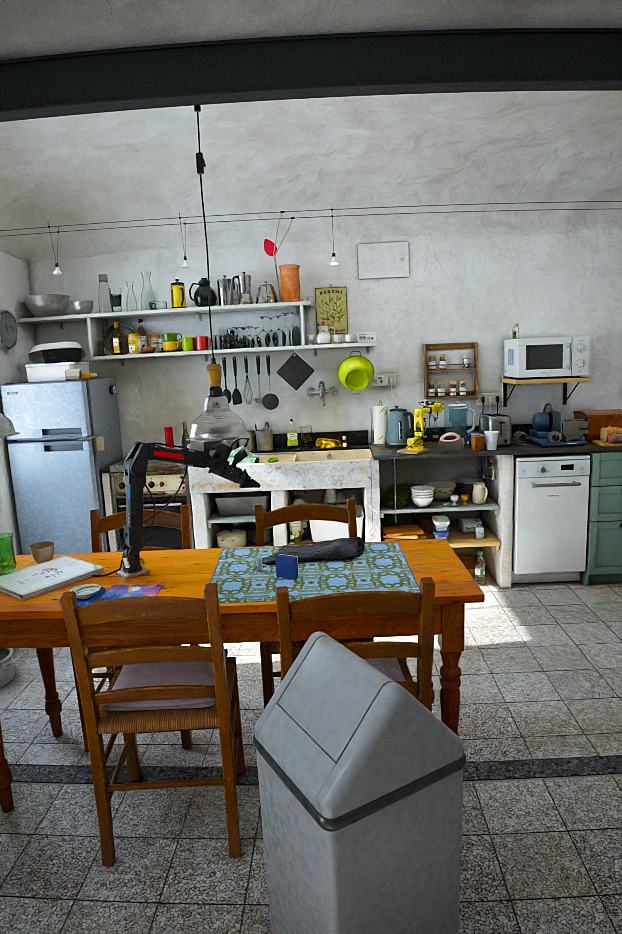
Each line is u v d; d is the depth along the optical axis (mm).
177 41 1796
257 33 1785
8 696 2799
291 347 3935
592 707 2504
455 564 2092
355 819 1172
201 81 1809
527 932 1511
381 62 1795
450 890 1364
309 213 3947
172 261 4101
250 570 2129
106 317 4052
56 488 3751
